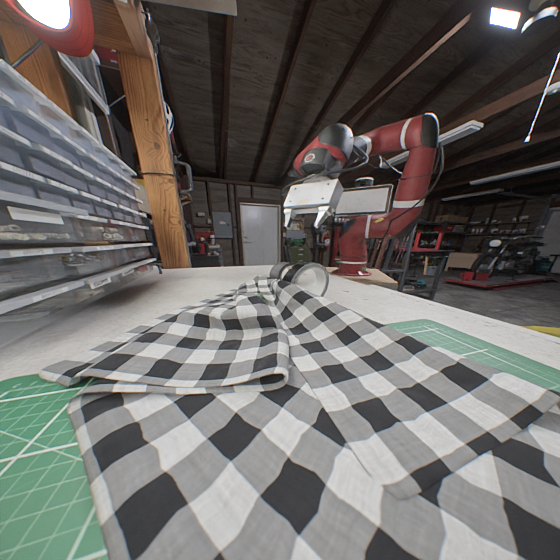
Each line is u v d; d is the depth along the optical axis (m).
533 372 0.163
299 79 2.143
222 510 0.077
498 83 2.245
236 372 0.149
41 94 0.230
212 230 4.155
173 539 0.067
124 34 0.494
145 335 0.193
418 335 0.225
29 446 0.102
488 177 3.624
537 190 4.653
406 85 2.290
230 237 4.239
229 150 3.212
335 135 0.425
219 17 1.604
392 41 1.847
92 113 0.937
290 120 2.686
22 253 0.185
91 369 0.140
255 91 2.246
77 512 0.078
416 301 0.360
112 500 0.077
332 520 0.075
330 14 1.629
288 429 0.111
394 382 0.146
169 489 0.082
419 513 0.077
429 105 2.588
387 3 1.530
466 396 0.131
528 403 0.119
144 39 0.492
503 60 2.081
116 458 0.091
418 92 2.390
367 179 0.871
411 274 4.638
